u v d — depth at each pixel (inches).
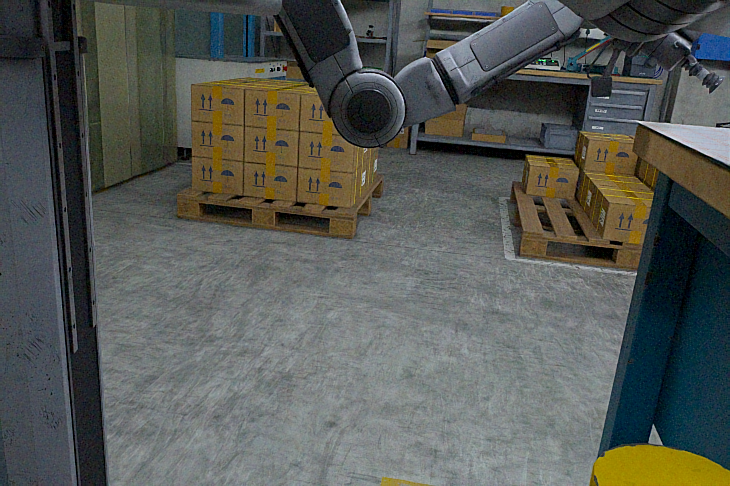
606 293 103.79
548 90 235.79
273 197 126.69
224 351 76.10
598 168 142.40
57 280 23.13
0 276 21.73
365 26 240.87
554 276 109.94
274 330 82.41
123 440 58.57
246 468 56.02
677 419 30.77
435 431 63.38
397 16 233.42
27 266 21.99
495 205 156.89
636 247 114.91
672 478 11.28
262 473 55.53
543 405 69.47
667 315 31.99
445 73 30.64
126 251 106.94
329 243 118.77
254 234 120.84
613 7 14.53
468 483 56.18
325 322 85.79
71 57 23.55
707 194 21.87
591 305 98.33
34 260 22.13
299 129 122.15
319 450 59.18
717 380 26.82
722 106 220.07
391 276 104.37
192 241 114.34
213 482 54.00
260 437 60.45
